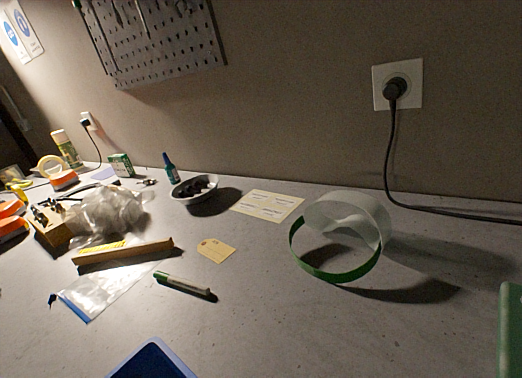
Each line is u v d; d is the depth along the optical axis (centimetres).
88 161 164.6
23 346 49.3
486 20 41.5
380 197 61.4
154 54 83.9
